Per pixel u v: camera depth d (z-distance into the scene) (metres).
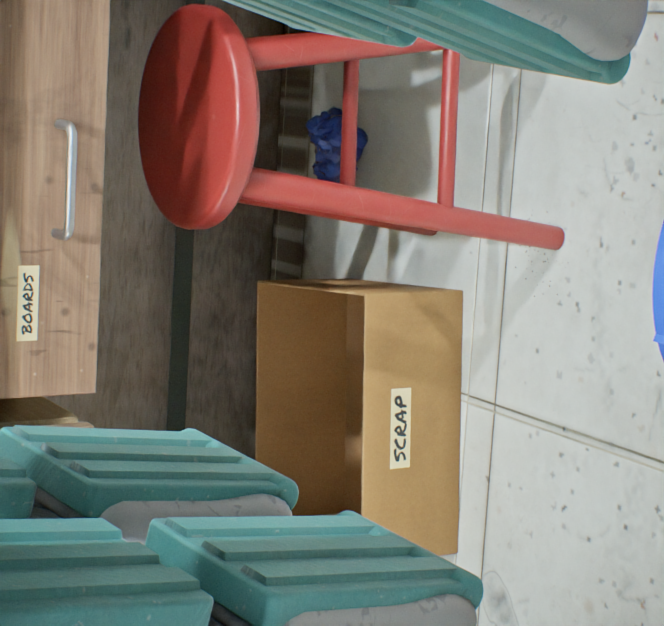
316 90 2.299
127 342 2.319
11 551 0.119
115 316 2.301
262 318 2.160
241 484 0.160
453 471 2.012
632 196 1.724
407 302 1.951
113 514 0.148
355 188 1.710
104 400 2.314
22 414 1.540
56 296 1.466
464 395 2.005
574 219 1.810
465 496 2.010
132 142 2.270
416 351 1.965
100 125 1.462
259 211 2.406
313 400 2.216
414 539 1.985
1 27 1.394
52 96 1.431
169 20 1.714
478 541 1.989
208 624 0.127
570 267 1.818
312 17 0.154
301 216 2.348
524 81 1.881
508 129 1.910
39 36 1.415
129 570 0.121
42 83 1.424
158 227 2.316
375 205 1.713
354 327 2.220
